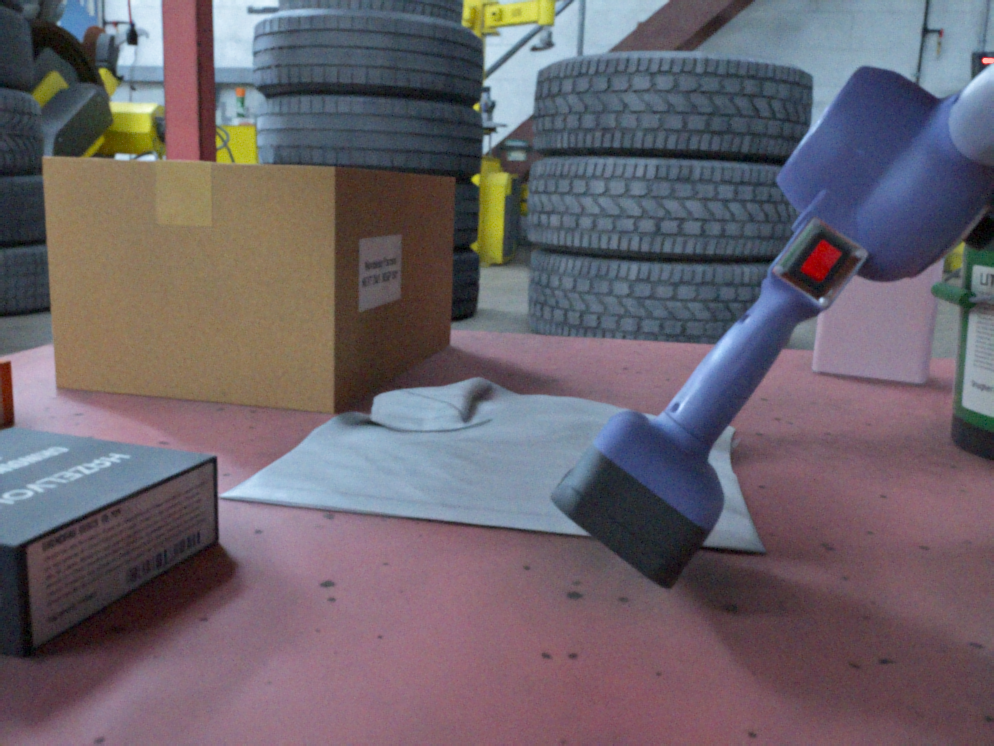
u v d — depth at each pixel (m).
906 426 0.747
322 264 0.692
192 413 0.697
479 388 0.749
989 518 0.532
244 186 0.693
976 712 0.326
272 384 0.719
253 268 0.704
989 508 0.549
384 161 2.390
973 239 0.401
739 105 2.053
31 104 2.411
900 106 0.379
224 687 0.322
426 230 0.918
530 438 0.642
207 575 0.413
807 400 0.831
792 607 0.404
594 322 2.209
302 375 0.712
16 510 0.360
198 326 0.723
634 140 2.085
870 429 0.732
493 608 0.392
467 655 0.351
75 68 4.879
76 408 0.699
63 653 0.341
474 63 2.523
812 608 0.404
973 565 0.460
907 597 0.419
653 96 2.050
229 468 0.568
